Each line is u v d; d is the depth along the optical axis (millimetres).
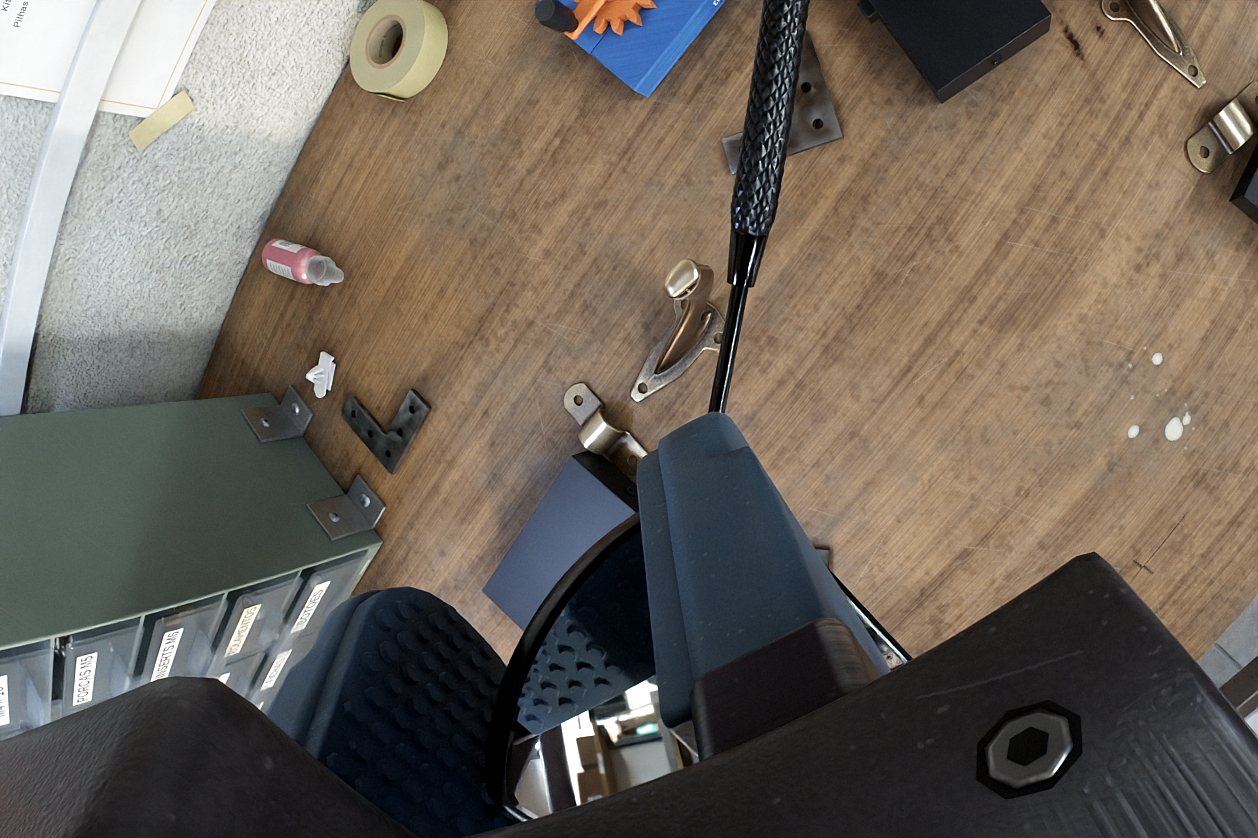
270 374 552
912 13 331
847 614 63
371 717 72
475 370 464
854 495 365
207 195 498
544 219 444
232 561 393
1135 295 308
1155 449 300
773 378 385
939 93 330
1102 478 312
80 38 337
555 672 86
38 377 446
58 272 419
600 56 408
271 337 552
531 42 452
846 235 371
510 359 453
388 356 495
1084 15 317
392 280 495
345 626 83
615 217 425
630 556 96
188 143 456
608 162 427
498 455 456
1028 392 330
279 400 547
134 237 462
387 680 78
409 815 65
